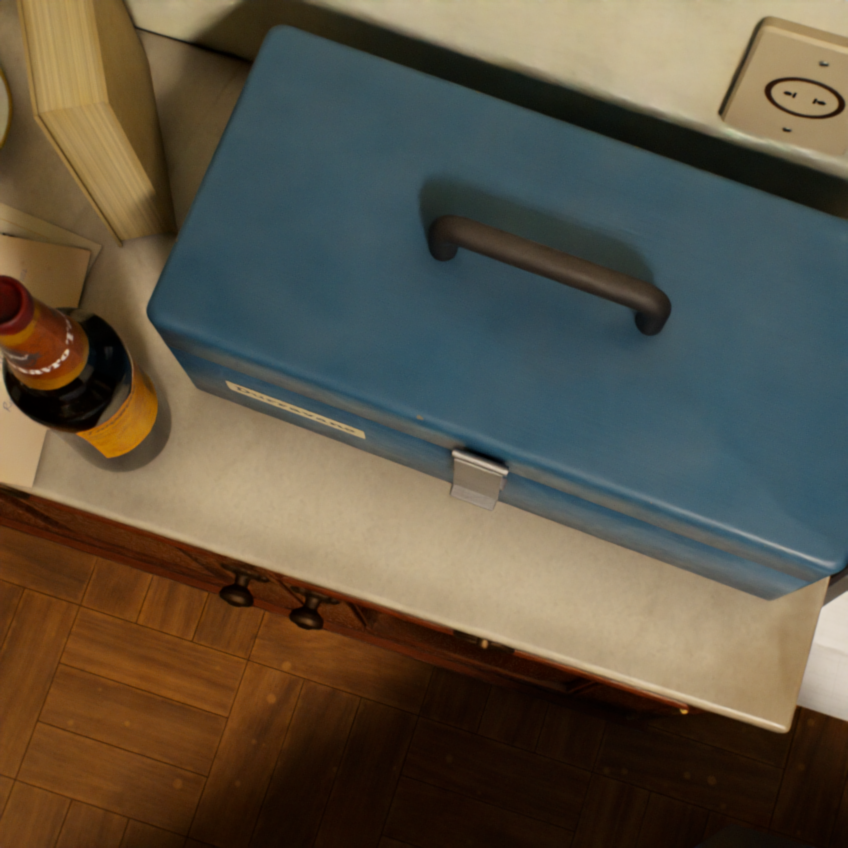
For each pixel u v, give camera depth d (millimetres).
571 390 785
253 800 1672
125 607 1720
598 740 1687
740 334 791
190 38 1005
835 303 795
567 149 814
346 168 812
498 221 805
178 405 951
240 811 1670
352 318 793
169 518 935
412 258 801
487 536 933
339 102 820
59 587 1725
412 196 808
